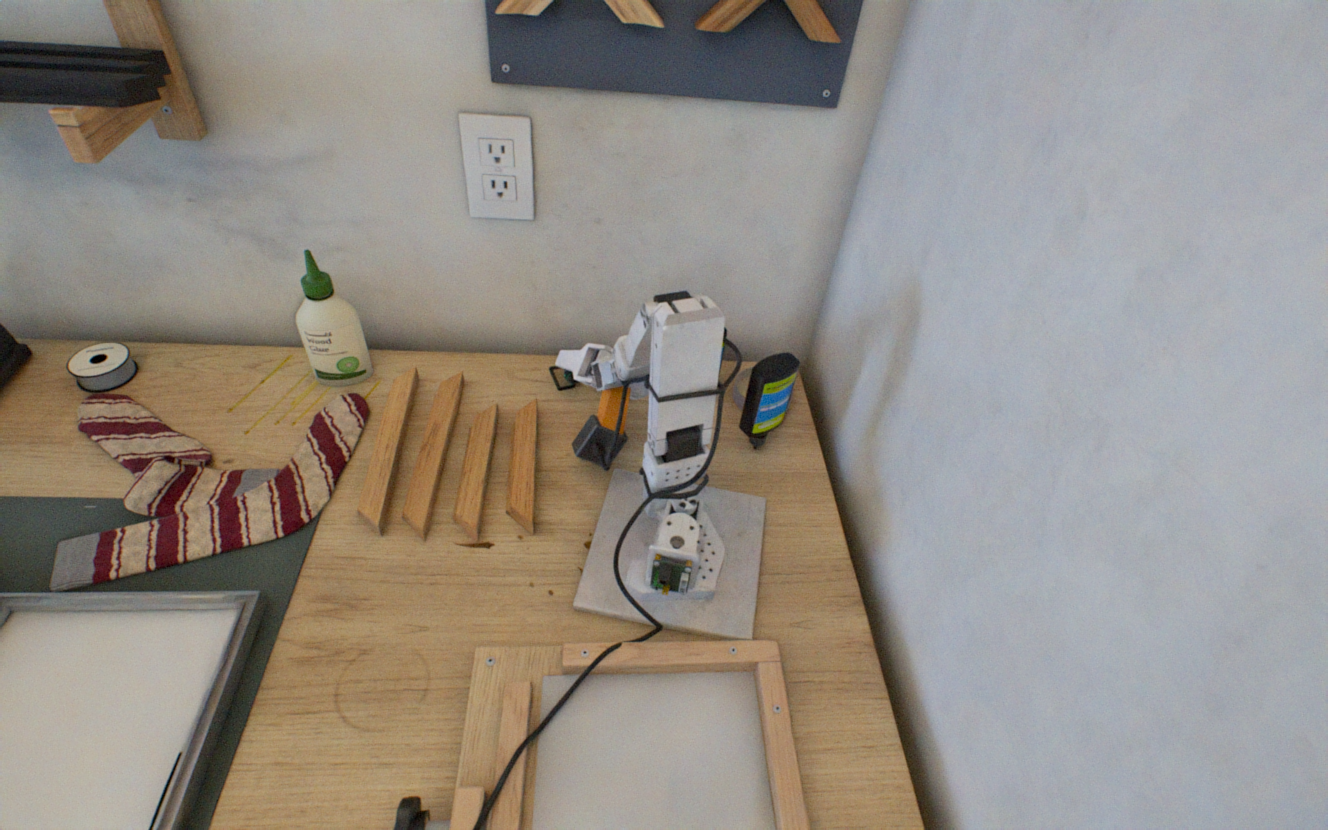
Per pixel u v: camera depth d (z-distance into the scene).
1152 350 0.347
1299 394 0.271
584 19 0.622
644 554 0.674
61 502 0.658
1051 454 0.424
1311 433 0.266
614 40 0.636
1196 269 0.321
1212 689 0.306
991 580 0.485
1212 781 0.303
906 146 0.641
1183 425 0.327
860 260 0.752
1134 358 0.359
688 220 0.782
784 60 0.657
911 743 0.597
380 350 0.859
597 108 0.688
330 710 0.551
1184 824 0.317
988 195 0.502
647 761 0.530
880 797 0.543
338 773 0.519
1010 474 0.467
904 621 0.620
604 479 0.748
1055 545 0.418
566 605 0.638
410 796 0.489
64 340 0.818
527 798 0.504
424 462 0.716
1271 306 0.284
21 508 0.649
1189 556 0.321
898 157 0.659
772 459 0.792
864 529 0.721
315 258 0.785
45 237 0.745
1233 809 0.292
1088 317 0.395
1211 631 0.307
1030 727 0.435
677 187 0.753
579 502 0.723
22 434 0.714
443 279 0.815
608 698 0.563
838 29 0.640
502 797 0.488
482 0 0.615
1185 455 0.325
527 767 0.519
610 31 0.630
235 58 0.634
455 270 0.808
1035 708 0.431
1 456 0.692
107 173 0.701
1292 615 0.271
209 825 0.485
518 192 0.739
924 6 0.608
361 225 0.760
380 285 0.815
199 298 0.811
